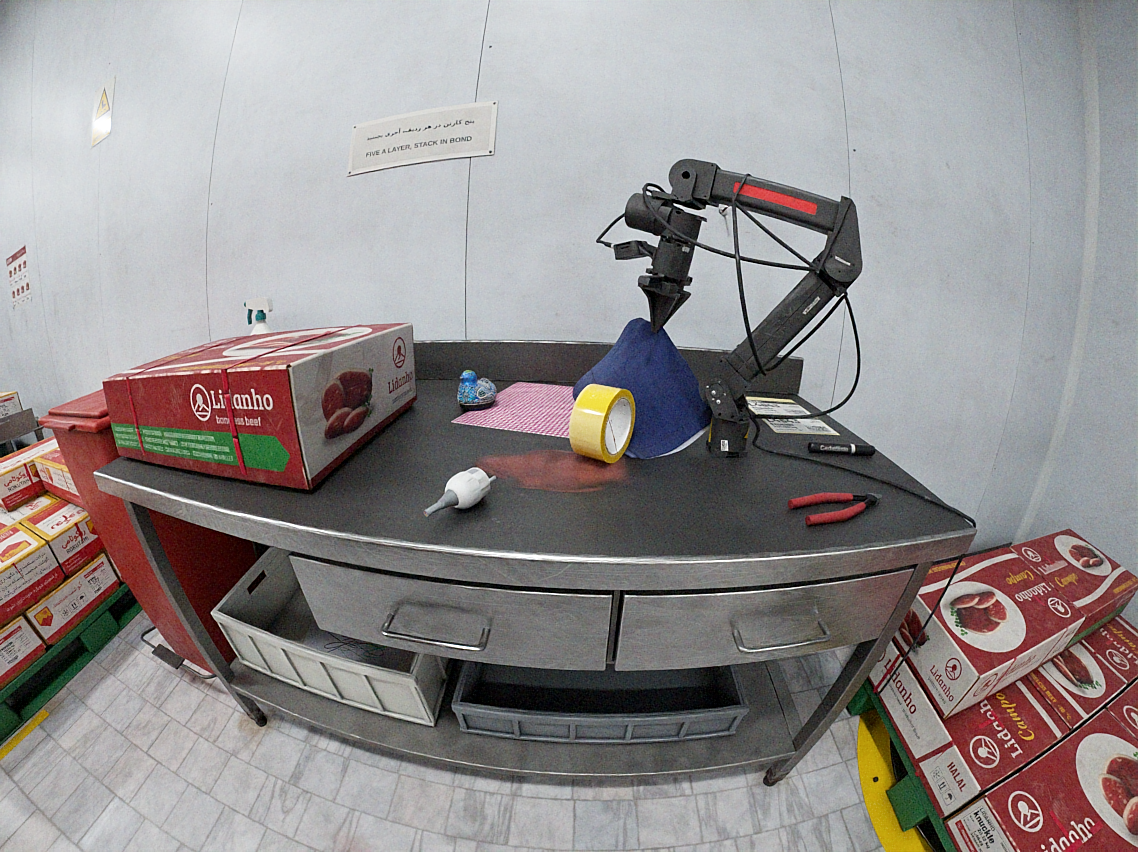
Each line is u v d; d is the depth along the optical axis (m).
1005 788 0.302
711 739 0.719
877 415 1.074
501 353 1.007
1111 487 0.737
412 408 0.805
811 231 0.907
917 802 0.465
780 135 0.819
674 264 0.596
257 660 0.708
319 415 0.475
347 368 0.541
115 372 1.025
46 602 0.467
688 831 0.629
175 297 0.939
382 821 0.582
